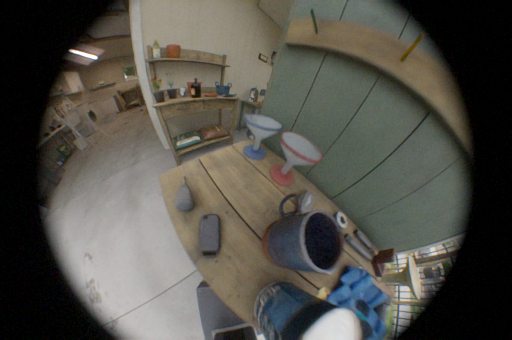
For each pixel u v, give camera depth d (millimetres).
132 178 763
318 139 224
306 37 96
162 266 404
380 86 71
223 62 897
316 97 177
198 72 851
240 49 897
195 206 162
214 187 202
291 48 140
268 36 877
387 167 113
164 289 286
